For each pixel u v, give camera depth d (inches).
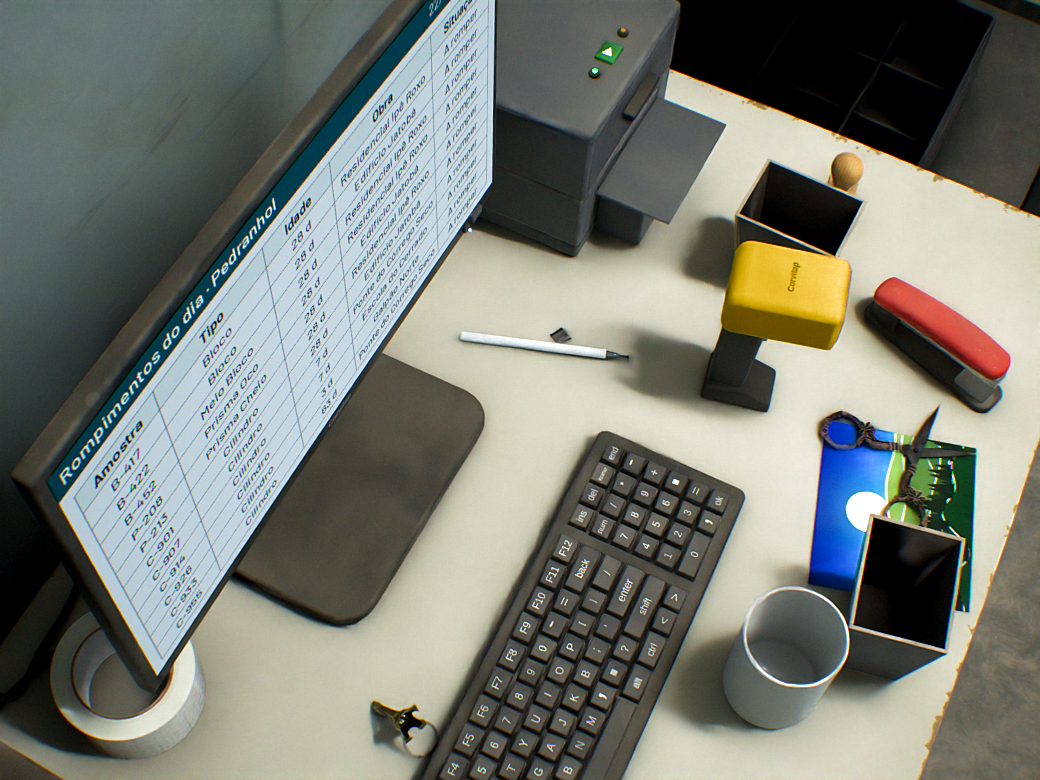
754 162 53.37
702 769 40.53
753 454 46.38
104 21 36.00
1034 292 50.36
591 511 44.03
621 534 43.68
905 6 84.62
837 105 80.61
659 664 41.76
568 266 50.42
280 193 31.63
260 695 41.49
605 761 39.84
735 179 52.87
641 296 49.78
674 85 55.51
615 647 41.73
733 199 52.33
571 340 48.69
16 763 25.51
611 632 41.95
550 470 45.90
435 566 43.96
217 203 46.47
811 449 46.52
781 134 54.22
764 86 81.06
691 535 44.08
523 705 40.57
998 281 50.58
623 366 48.15
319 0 46.95
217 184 45.91
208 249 29.81
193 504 34.25
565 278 50.13
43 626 42.45
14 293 37.47
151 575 33.57
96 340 42.74
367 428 45.88
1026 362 48.64
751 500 45.44
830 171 53.25
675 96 55.18
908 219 52.06
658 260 50.67
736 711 41.32
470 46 38.80
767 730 41.21
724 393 46.86
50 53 34.41
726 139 53.98
